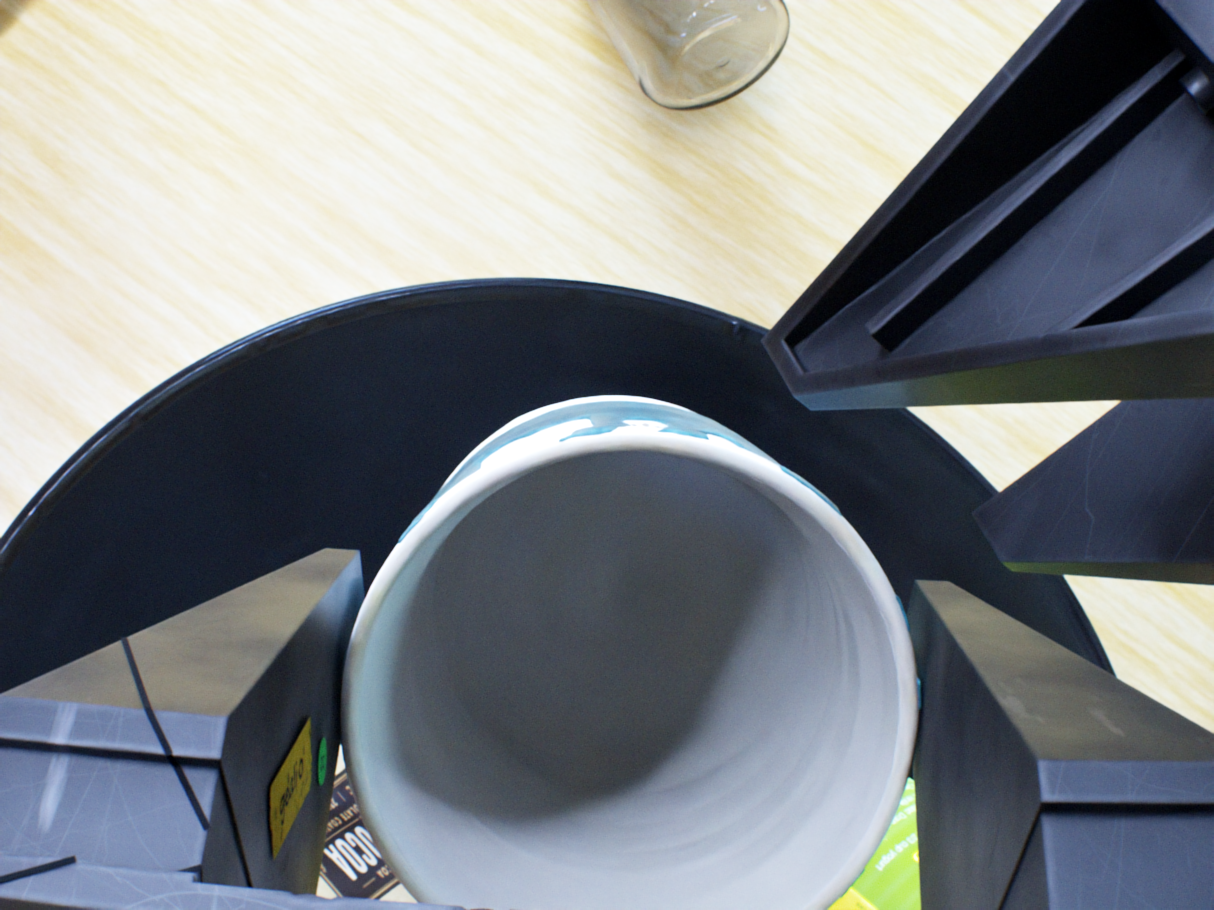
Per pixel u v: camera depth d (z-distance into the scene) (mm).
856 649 273
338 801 518
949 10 676
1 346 579
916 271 250
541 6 651
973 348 229
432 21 643
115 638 509
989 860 199
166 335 588
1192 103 233
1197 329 204
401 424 540
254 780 196
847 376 245
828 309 253
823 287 251
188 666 199
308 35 634
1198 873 172
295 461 532
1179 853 174
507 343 541
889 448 542
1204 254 222
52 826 174
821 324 255
